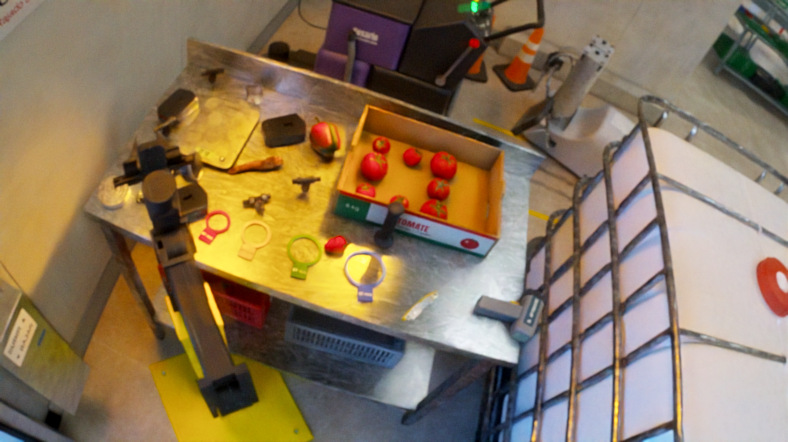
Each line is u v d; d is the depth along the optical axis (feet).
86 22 3.256
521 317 3.639
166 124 3.617
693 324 3.238
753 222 4.235
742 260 3.858
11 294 2.508
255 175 3.816
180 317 2.916
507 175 4.690
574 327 4.491
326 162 4.117
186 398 5.071
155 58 4.963
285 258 3.481
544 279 5.631
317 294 3.398
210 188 3.609
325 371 5.249
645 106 11.694
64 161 3.674
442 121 4.399
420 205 4.131
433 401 4.785
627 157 4.758
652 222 3.802
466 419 6.107
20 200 3.032
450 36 6.590
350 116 4.522
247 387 2.152
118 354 5.057
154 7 4.423
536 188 9.091
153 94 5.271
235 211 3.568
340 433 5.517
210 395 2.014
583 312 4.634
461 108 9.793
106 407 4.590
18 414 2.743
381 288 3.586
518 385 5.547
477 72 10.611
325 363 5.306
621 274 4.195
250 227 3.533
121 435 4.471
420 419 5.935
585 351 4.305
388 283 3.628
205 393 1.984
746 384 2.998
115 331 5.211
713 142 12.977
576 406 4.054
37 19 2.516
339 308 3.388
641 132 4.391
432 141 4.430
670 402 2.928
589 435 3.640
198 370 3.429
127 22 3.993
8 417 2.555
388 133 4.427
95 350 4.944
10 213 2.901
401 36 6.726
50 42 2.825
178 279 2.217
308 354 5.304
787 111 16.883
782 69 24.089
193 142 3.734
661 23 10.065
